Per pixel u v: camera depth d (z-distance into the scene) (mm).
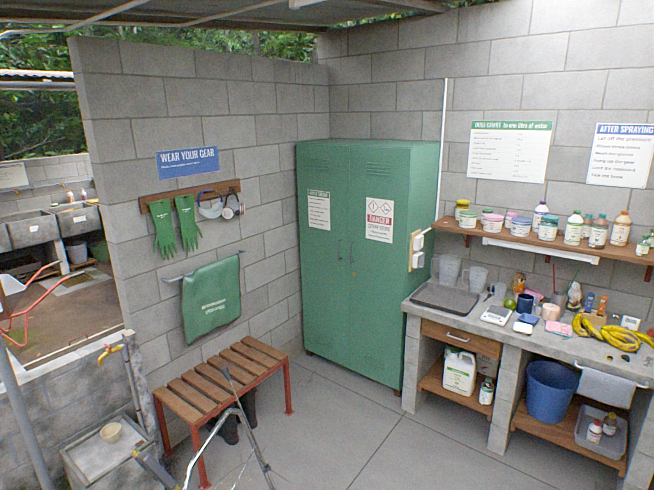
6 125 9740
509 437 2381
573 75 2055
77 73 1694
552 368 2329
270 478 1606
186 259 2261
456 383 2449
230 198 2442
